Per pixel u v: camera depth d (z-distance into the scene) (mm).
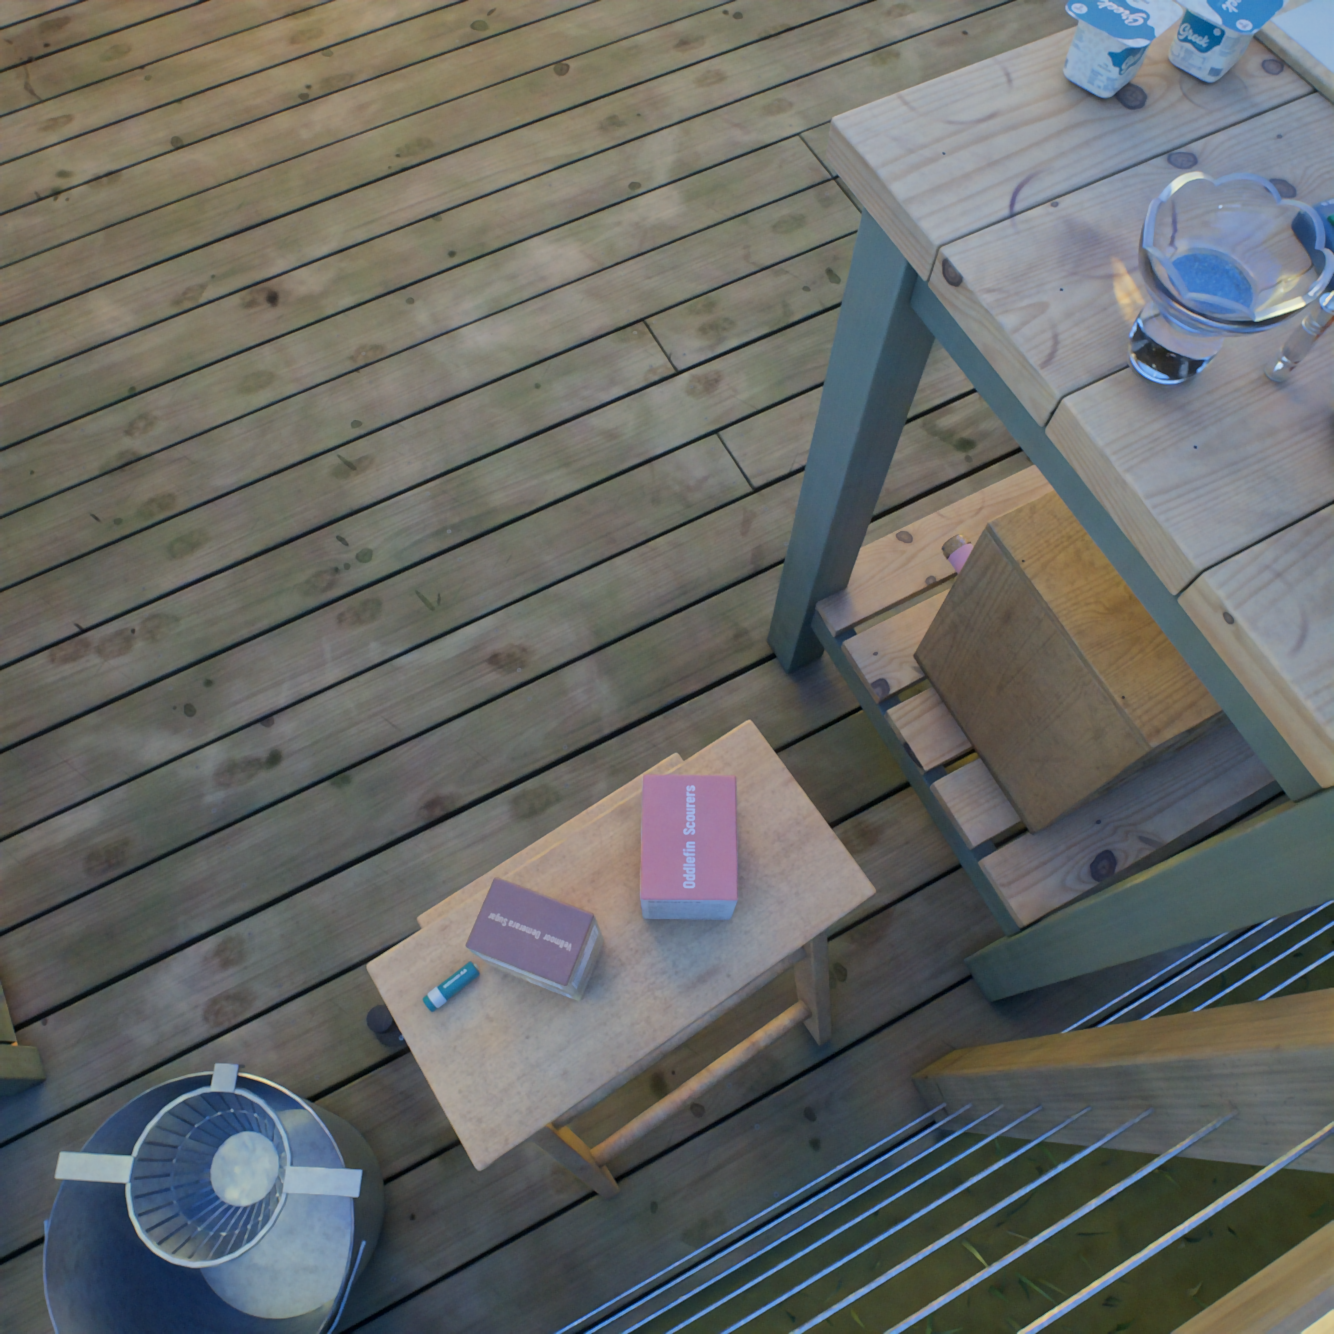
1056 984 1321
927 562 1304
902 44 1985
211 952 1336
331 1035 1298
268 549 1566
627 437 1638
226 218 1816
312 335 1716
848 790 1419
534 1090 829
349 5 2031
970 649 1106
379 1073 1281
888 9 2024
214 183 1848
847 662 1278
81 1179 996
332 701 1469
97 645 1502
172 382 1681
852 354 884
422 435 1640
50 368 1693
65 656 1496
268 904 1371
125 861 1382
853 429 946
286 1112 1252
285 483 1607
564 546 1563
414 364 1693
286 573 1547
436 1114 1263
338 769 1431
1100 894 950
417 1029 847
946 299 688
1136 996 1315
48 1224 984
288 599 1530
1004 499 1339
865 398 899
